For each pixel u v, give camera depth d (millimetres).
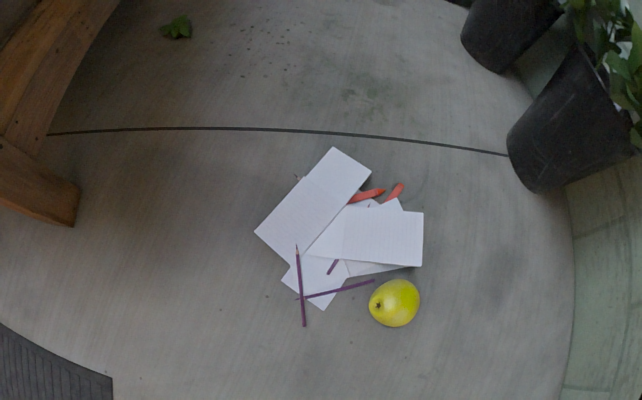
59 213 361
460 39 538
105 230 397
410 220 330
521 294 317
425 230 376
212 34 544
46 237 395
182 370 321
